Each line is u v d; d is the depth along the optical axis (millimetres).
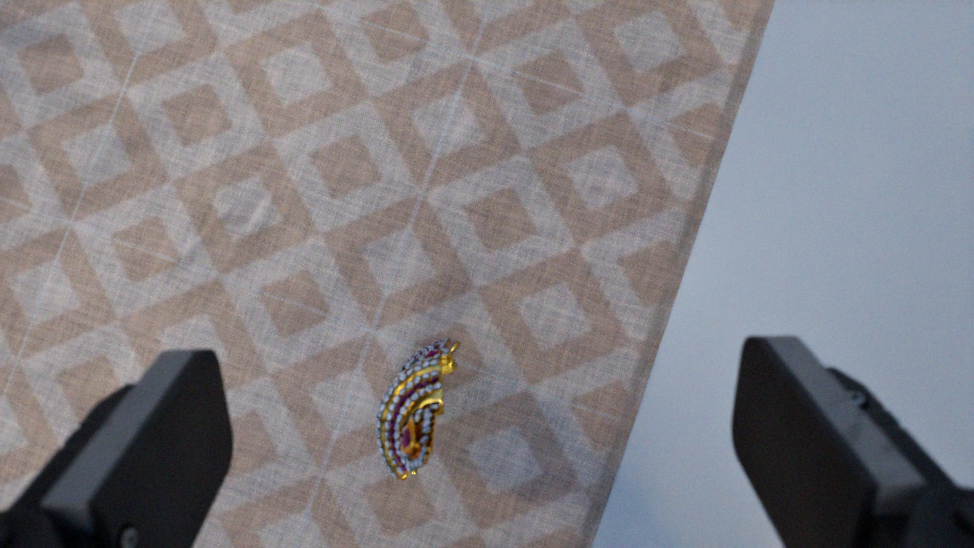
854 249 243
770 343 106
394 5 253
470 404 242
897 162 245
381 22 253
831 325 242
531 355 243
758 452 107
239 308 247
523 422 241
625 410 241
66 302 248
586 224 246
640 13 250
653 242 244
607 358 242
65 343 247
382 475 241
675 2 250
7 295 249
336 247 247
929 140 245
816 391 94
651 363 241
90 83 254
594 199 246
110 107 253
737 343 242
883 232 244
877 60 248
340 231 248
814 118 247
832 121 247
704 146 246
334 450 242
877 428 86
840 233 244
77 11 256
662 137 247
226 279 247
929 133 246
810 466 90
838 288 243
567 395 241
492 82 250
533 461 240
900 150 246
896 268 243
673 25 250
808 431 90
